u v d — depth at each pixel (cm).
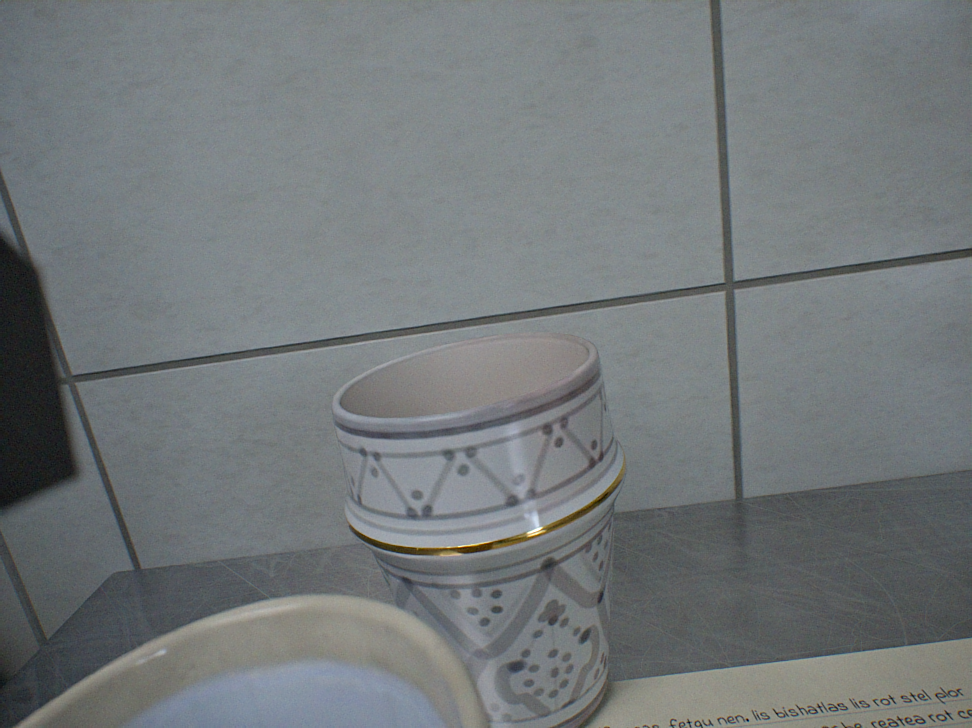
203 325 29.6
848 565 25.3
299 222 28.1
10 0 25.8
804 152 26.7
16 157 27.6
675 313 28.8
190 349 29.9
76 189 27.9
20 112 27.0
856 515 28.3
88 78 26.6
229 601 29.3
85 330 29.8
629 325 29.0
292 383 30.3
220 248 28.5
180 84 26.6
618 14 25.4
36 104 26.9
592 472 17.1
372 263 28.5
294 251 28.5
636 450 30.8
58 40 26.2
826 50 25.5
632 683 21.3
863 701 19.3
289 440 31.2
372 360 29.9
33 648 35.6
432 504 16.0
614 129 26.6
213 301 29.2
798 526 28.2
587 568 17.8
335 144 27.1
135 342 29.9
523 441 15.8
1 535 33.2
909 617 22.3
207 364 30.1
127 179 27.7
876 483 30.4
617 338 29.2
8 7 25.9
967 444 30.3
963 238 27.5
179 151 27.4
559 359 21.2
